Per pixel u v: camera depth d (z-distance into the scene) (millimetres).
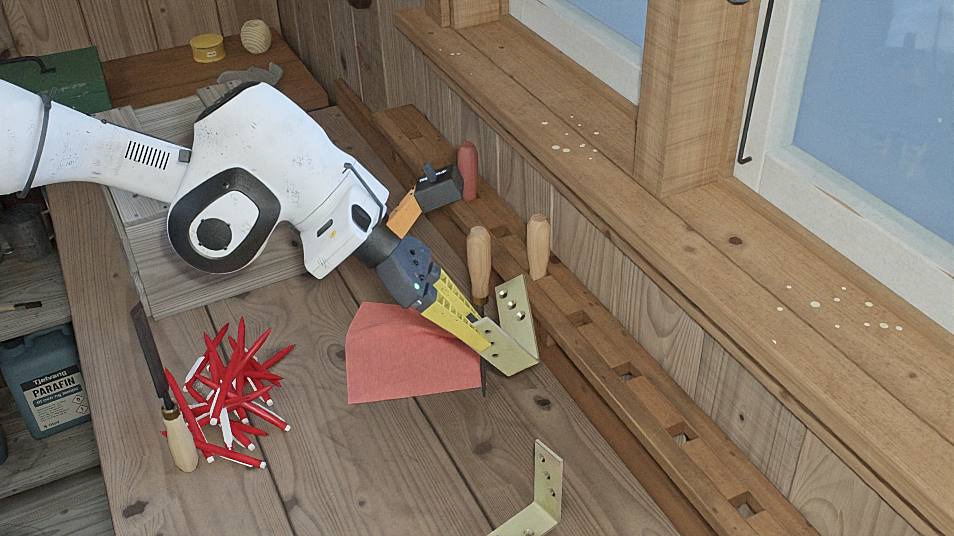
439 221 1510
